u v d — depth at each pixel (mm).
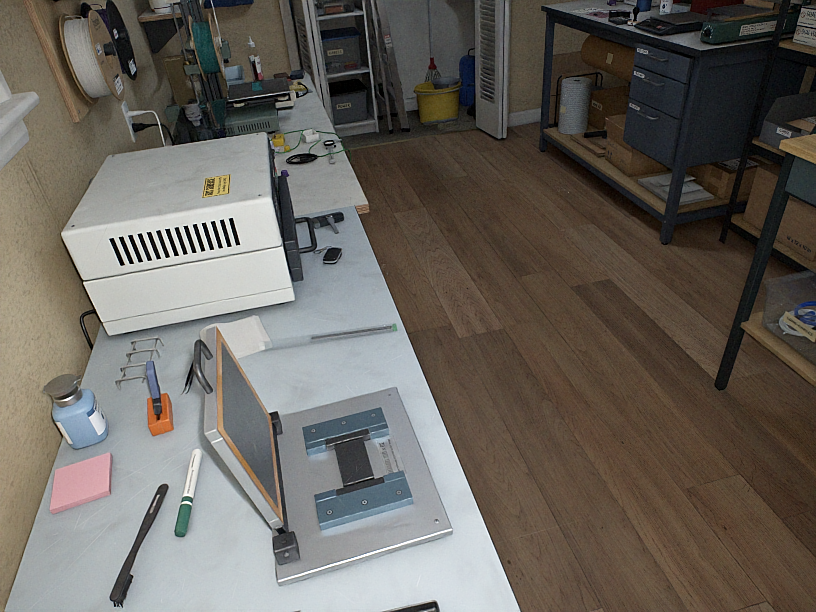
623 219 2995
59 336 1034
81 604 675
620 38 2753
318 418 870
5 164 947
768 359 2056
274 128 2184
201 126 1982
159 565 708
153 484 812
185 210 1002
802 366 1603
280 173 1860
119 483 819
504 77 3852
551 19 3363
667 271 2567
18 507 802
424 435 844
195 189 1078
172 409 935
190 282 1072
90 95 1371
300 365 999
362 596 655
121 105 1761
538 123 4334
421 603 627
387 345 1024
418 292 2598
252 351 1039
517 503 1659
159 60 2554
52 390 825
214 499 782
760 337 1718
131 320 1089
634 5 3127
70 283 1128
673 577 1446
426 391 920
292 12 3641
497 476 1742
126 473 833
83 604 675
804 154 1425
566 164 3650
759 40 2267
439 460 804
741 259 2596
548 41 3453
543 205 3206
